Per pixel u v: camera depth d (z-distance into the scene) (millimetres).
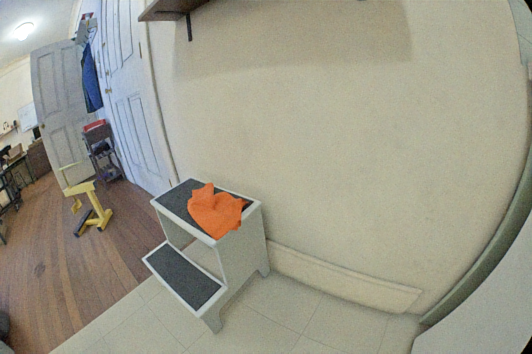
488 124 179
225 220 510
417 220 367
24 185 2255
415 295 422
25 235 902
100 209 1128
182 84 652
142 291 704
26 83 1761
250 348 498
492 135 179
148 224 1160
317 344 482
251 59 452
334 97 382
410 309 464
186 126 748
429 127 280
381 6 224
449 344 161
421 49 222
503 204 184
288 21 349
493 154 188
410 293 435
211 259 896
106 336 446
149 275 795
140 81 842
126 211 1305
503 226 171
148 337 501
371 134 368
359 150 401
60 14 1240
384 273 487
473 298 178
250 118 544
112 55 991
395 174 368
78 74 1556
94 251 904
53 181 2172
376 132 360
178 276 582
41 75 1064
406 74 267
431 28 185
